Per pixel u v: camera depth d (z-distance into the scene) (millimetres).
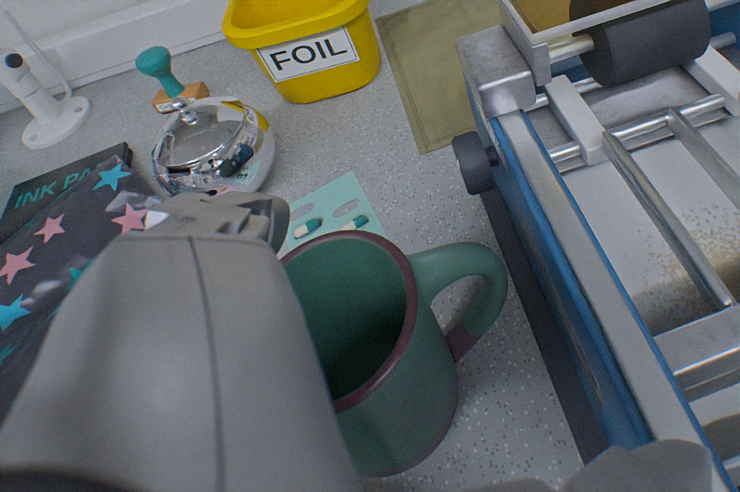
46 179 478
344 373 297
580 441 244
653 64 270
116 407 56
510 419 269
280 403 64
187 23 609
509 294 319
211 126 383
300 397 67
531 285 308
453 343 286
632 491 91
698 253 209
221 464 55
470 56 276
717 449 228
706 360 178
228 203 150
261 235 132
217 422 58
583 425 249
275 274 92
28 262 399
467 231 358
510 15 269
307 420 64
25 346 346
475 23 542
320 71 473
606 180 348
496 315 278
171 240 95
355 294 283
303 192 418
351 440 211
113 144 523
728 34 325
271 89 535
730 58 321
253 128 401
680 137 275
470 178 293
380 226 376
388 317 300
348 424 201
